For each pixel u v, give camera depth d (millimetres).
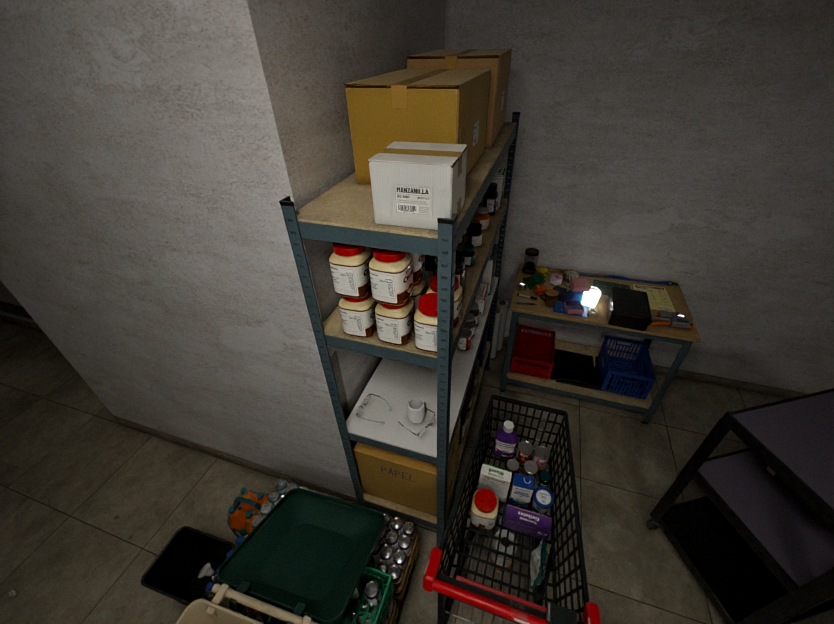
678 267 2590
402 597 1790
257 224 1246
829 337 2545
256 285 1429
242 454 2465
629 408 2706
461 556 1782
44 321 2229
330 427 1887
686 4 1849
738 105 2005
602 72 2104
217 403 2136
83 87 1145
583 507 2271
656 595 1913
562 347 3175
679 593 1917
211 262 1434
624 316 2243
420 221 973
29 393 3118
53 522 2275
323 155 1252
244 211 1231
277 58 979
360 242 1039
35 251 1795
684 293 2682
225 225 1296
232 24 899
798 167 2076
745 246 2385
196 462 2573
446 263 984
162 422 2585
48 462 2601
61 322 2163
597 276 2758
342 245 1116
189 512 2304
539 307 2480
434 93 1049
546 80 2207
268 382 1821
